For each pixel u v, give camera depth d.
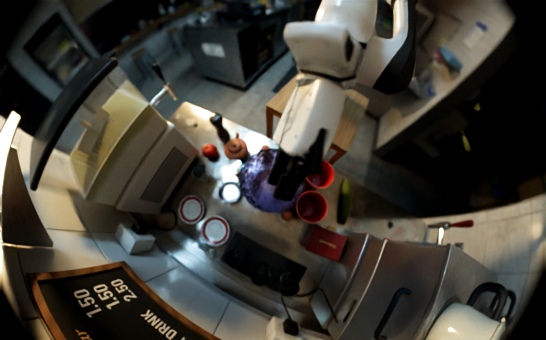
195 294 0.296
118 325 0.092
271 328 0.254
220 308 0.293
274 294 0.433
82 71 0.167
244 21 1.089
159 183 0.443
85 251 0.160
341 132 0.639
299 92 0.179
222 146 0.620
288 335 0.231
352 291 0.290
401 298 0.161
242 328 0.253
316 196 0.483
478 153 1.155
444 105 0.658
